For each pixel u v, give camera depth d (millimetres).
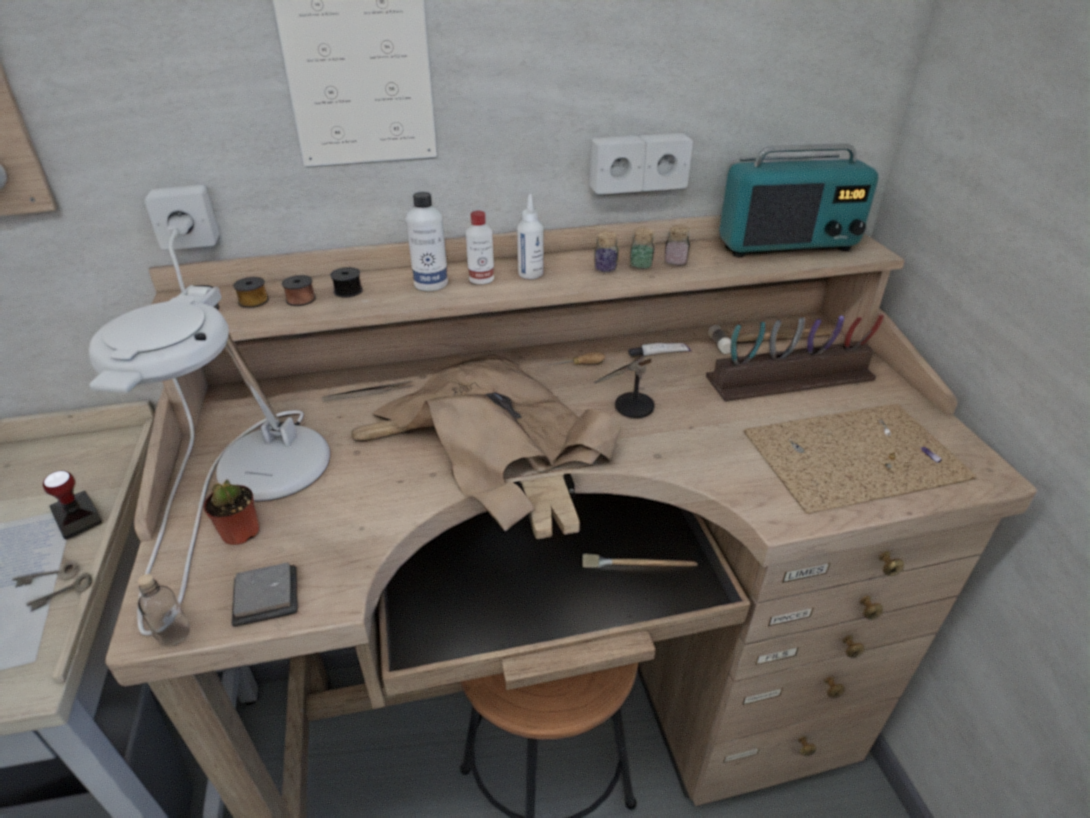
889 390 1236
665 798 1551
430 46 1025
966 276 1182
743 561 1071
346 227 1155
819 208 1193
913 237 1294
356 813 1520
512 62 1064
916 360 1228
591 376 1268
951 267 1213
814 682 1251
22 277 1076
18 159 964
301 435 1093
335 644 848
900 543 1047
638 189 1190
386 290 1132
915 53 1202
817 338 1382
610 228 1251
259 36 965
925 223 1259
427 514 982
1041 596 1112
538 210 1216
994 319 1137
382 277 1171
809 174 1159
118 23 915
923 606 1182
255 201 1096
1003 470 1060
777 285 1405
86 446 1208
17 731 811
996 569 1201
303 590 872
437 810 1528
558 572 1143
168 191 1038
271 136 1046
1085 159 940
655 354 1330
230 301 1101
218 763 978
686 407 1191
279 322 1046
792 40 1141
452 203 1173
